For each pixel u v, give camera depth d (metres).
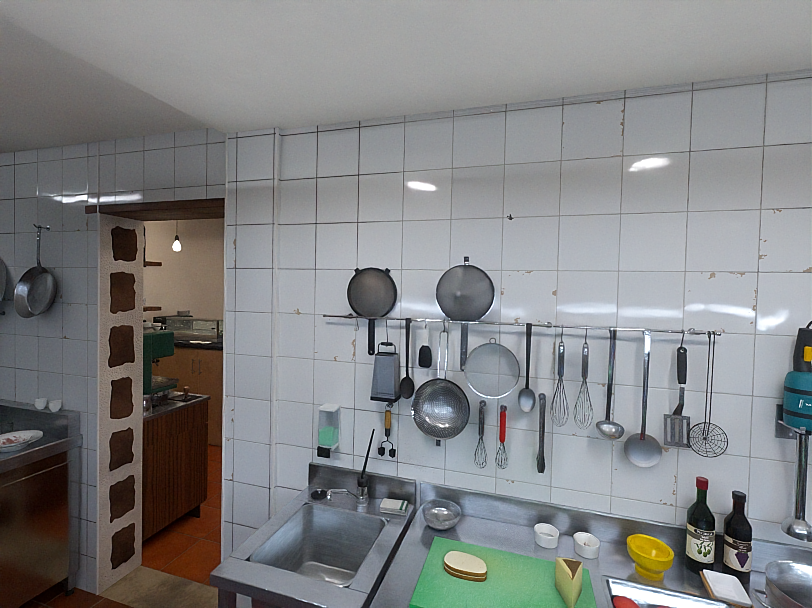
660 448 1.343
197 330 4.522
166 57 1.253
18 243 2.361
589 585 1.180
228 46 1.188
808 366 1.201
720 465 1.328
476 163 1.551
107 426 2.235
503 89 1.404
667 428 1.372
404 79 1.352
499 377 1.502
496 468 1.548
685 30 1.072
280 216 1.820
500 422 1.498
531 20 1.045
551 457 1.487
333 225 1.740
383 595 1.149
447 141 1.583
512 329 1.521
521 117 1.498
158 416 2.608
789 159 1.259
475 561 1.227
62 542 2.138
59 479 2.114
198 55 1.238
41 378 2.321
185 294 5.212
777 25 1.045
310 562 1.613
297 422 1.812
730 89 1.302
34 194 2.312
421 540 1.404
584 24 1.056
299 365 1.804
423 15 1.034
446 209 1.589
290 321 1.814
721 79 1.308
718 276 1.320
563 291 1.464
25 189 2.334
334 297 1.745
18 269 2.365
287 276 1.814
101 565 2.227
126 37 1.156
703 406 1.339
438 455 1.617
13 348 2.391
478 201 1.551
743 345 1.303
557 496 1.483
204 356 4.297
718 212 1.317
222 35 1.136
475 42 1.142
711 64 1.226
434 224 1.605
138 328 2.397
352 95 1.472
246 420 1.859
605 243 1.420
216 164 1.922
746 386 1.303
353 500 1.658
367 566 1.268
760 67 1.237
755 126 1.283
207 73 1.342
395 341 1.664
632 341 1.399
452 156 1.578
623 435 1.413
